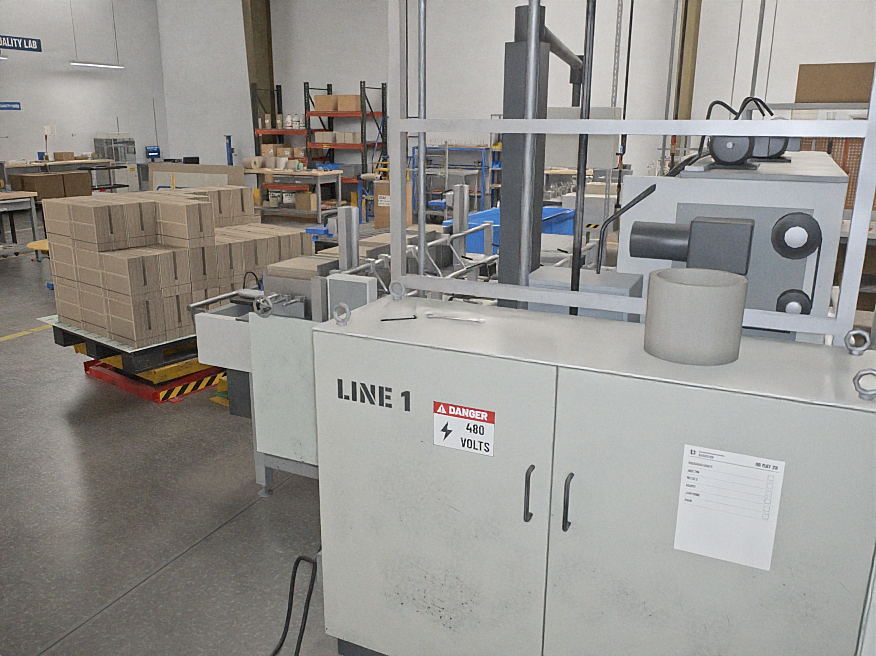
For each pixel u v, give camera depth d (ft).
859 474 5.236
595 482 6.138
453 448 6.663
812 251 7.287
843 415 5.189
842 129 6.138
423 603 7.247
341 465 7.281
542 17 7.764
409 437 6.846
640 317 8.381
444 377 6.528
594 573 6.346
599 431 6.014
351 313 7.552
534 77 7.291
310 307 11.013
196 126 56.623
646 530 6.042
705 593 5.951
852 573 5.418
